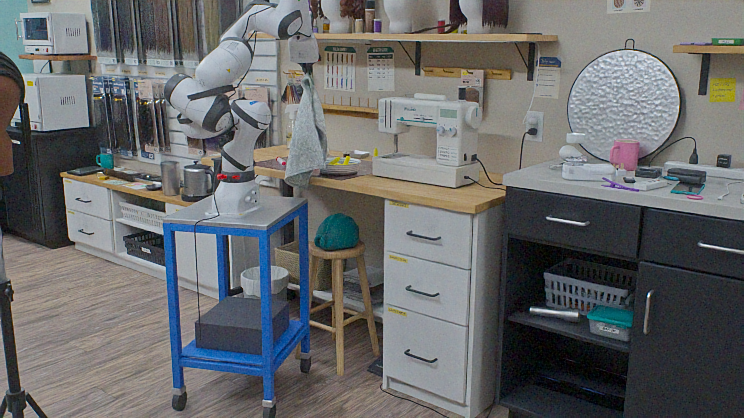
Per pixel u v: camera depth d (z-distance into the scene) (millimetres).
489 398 2602
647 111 2391
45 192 4365
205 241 3547
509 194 2265
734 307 1899
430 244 2448
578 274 2617
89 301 3605
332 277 3034
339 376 2830
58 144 4385
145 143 4093
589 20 2496
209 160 3091
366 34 2809
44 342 3122
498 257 2489
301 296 2778
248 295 3168
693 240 1935
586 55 2525
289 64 3447
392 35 2731
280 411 2563
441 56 2901
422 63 2965
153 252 3934
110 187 4010
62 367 2889
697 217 1918
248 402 2624
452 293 2427
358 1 2907
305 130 2614
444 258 2422
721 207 1877
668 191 2035
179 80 2115
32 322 3338
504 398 2470
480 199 2364
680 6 2303
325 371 2871
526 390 2527
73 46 4397
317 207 3501
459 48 2842
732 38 2054
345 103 3268
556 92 2618
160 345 3100
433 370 2540
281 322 2677
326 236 2764
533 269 2513
